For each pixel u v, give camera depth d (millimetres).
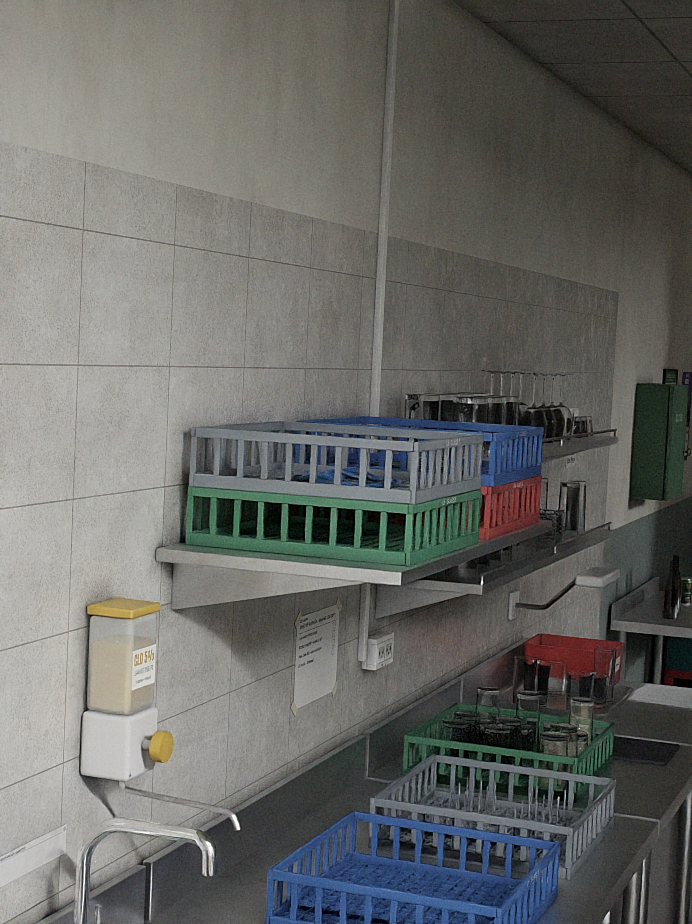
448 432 3027
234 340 2965
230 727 3066
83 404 2474
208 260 2842
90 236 2459
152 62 2604
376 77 3557
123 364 2582
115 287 2541
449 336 4182
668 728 4379
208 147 2812
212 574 2767
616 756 4010
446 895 2924
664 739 4249
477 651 4635
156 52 2614
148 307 2648
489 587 3681
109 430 2555
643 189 6439
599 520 6085
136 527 2661
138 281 2610
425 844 3226
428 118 3906
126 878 2652
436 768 3563
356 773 3661
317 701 3482
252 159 2984
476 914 2835
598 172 5667
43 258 2340
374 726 3798
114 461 2577
